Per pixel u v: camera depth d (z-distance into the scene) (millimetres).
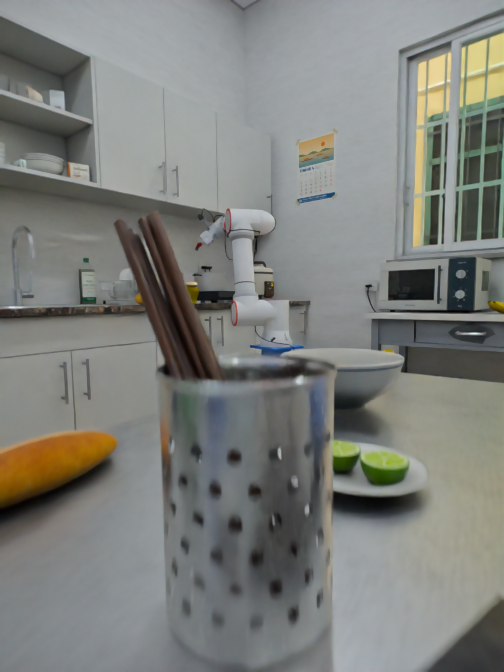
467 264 1945
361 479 378
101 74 2006
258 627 213
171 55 2672
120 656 201
